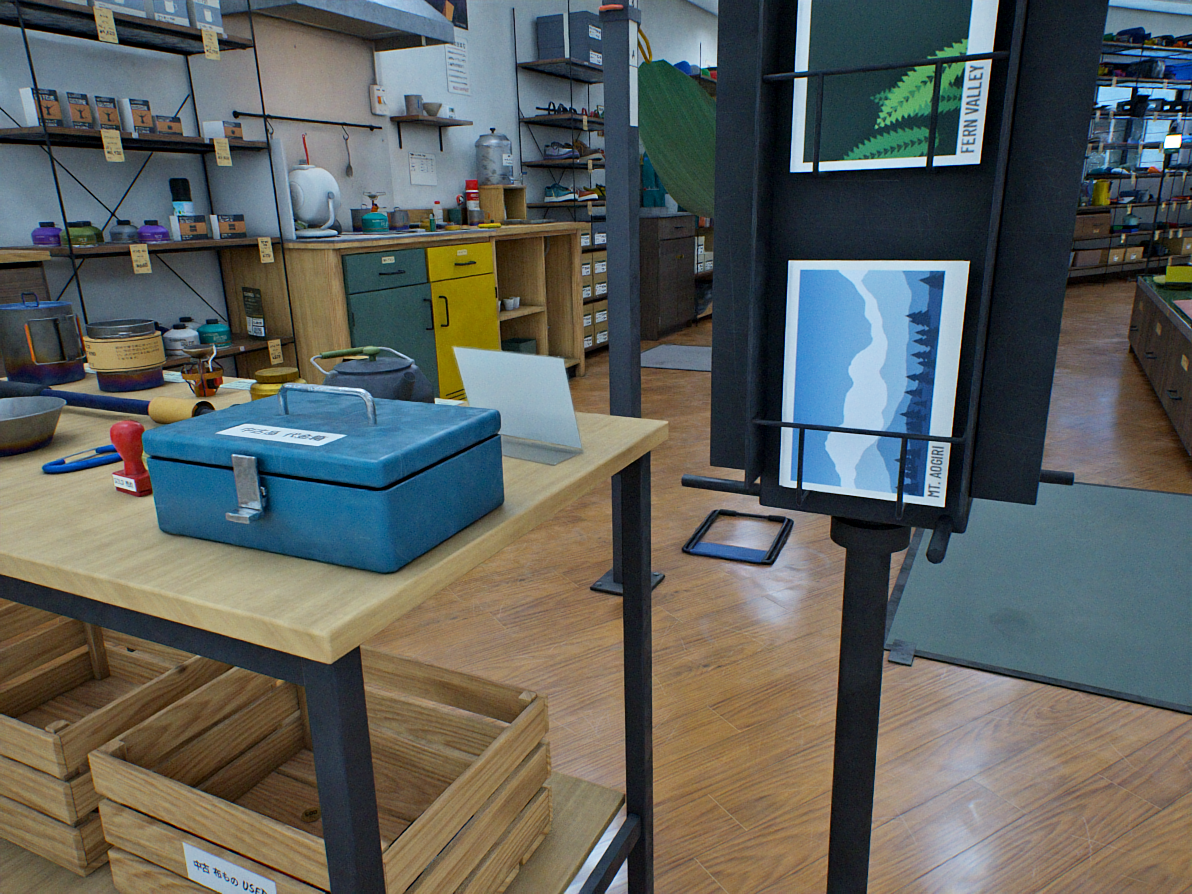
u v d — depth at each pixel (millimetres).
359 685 567
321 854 786
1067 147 455
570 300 4756
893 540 598
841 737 666
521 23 4923
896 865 1277
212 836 860
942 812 1382
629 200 1903
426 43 3733
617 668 1816
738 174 535
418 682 1092
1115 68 7991
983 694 1698
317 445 602
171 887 922
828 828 1351
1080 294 7830
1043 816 1372
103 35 2445
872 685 645
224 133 2875
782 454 564
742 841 1327
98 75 2807
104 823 951
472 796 882
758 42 475
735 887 1241
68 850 1004
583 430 947
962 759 1508
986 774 1469
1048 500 2724
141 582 590
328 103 3667
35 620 1314
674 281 6094
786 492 576
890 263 500
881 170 497
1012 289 483
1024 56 453
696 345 5749
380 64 3922
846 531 607
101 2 2462
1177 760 1501
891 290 504
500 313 4174
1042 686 1723
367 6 3204
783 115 513
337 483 640
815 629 1960
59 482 811
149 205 3003
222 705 1070
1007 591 2117
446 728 1091
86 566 619
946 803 1402
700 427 3698
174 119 2728
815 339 532
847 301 517
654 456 3299
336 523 593
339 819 579
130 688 1377
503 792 940
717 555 2352
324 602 552
